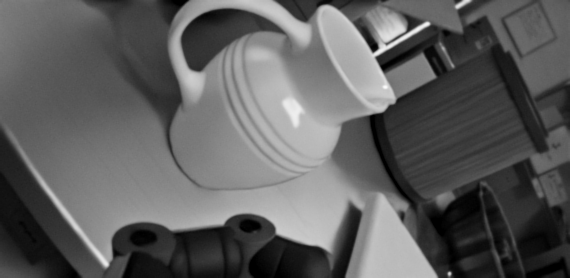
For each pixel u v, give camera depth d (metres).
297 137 0.252
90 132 0.256
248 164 0.263
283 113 0.246
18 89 0.224
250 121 0.247
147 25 0.340
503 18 2.142
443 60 1.812
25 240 0.701
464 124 0.550
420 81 1.892
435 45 1.797
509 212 2.637
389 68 1.964
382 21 1.912
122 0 0.327
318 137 0.262
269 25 0.491
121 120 0.280
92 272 0.233
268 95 0.245
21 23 0.241
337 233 0.439
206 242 0.087
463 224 0.630
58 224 0.224
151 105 0.308
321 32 0.232
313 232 0.405
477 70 0.556
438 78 0.616
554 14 2.031
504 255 0.652
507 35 2.185
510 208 2.622
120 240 0.082
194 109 0.271
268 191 0.377
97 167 0.250
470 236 0.611
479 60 0.569
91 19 0.292
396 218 0.486
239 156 0.260
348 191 0.498
